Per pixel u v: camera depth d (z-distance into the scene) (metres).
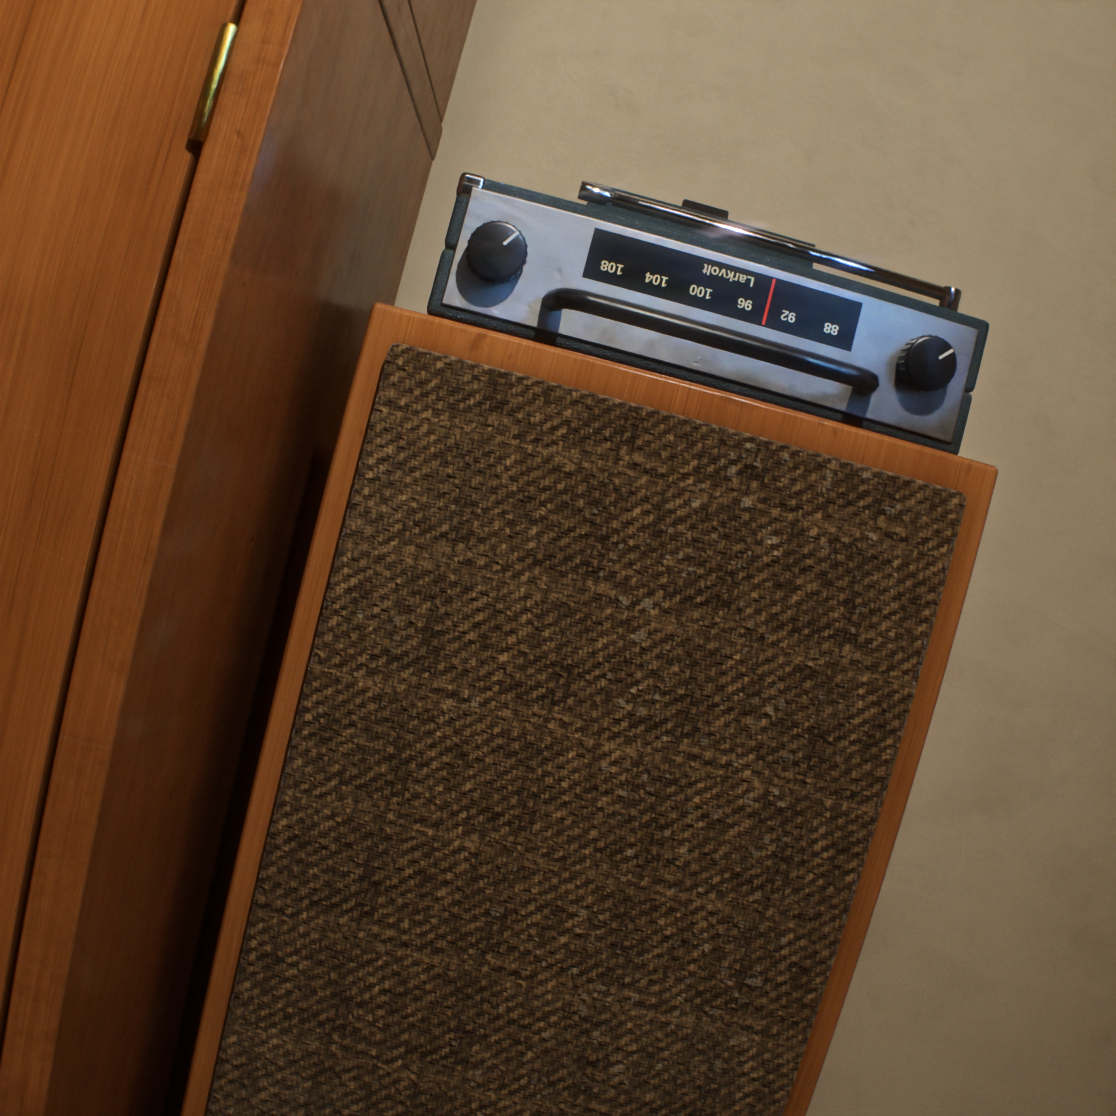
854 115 0.915
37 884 0.460
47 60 0.446
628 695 0.632
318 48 0.486
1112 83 0.914
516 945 0.638
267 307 0.526
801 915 0.634
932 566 0.625
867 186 0.917
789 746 0.631
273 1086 0.645
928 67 0.913
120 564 0.454
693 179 0.917
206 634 0.571
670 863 0.635
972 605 0.933
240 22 0.445
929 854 0.942
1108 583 0.932
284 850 0.639
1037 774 0.939
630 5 0.910
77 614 0.457
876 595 0.627
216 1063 0.658
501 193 0.661
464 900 0.638
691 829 0.634
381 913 0.640
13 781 0.459
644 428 0.626
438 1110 0.643
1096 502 0.929
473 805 0.636
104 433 0.453
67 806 0.458
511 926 0.638
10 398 0.452
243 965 0.643
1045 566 0.932
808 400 0.670
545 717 0.633
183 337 0.450
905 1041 0.949
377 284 0.797
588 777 0.634
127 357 0.452
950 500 0.624
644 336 0.665
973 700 0.936
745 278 0.665
